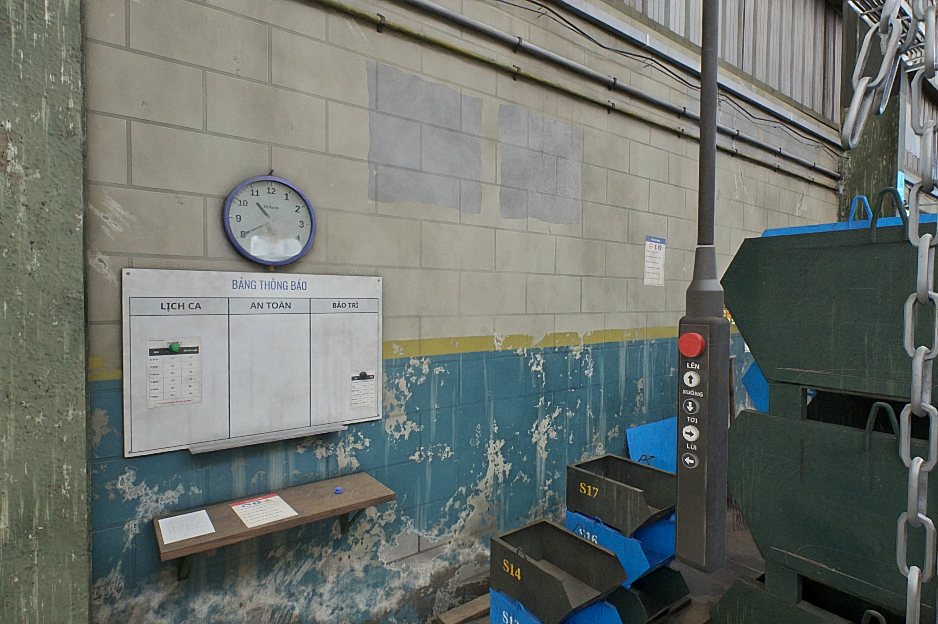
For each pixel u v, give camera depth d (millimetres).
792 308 1497
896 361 1303
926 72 418
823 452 1436
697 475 689
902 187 4535
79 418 1053
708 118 687
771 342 1545
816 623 1454
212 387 1600
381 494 1712
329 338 1827
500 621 1903
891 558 1315
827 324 1426
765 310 1558
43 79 1004
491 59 2215
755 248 1578
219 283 1604
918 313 1267
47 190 1013
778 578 1535
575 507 2153
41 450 1018
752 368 2375
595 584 1903
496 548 1916
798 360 1486
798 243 1481
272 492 1722
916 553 1274
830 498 1423
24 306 997
